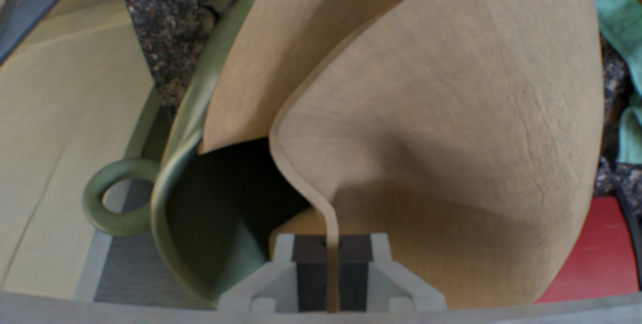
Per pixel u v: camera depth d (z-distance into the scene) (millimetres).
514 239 155
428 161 156
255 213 280
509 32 109
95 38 1011
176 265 205
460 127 132
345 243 141
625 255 350
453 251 178
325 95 127
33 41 1071
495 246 162
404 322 96
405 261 198
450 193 165
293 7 141
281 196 300
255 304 114
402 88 127
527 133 127
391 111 136
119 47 945
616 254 352
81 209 583
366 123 146
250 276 126
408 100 130
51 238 552
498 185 145
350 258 134
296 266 133
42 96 858
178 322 96
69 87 860
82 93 830
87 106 792
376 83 126
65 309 98
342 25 139
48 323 93
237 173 286
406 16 108
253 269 253
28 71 967
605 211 375
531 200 143
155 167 212
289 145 139
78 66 921
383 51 116
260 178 300
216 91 145
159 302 703
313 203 147
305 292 137
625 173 377
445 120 132
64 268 514
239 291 119
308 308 140
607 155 363
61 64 949
